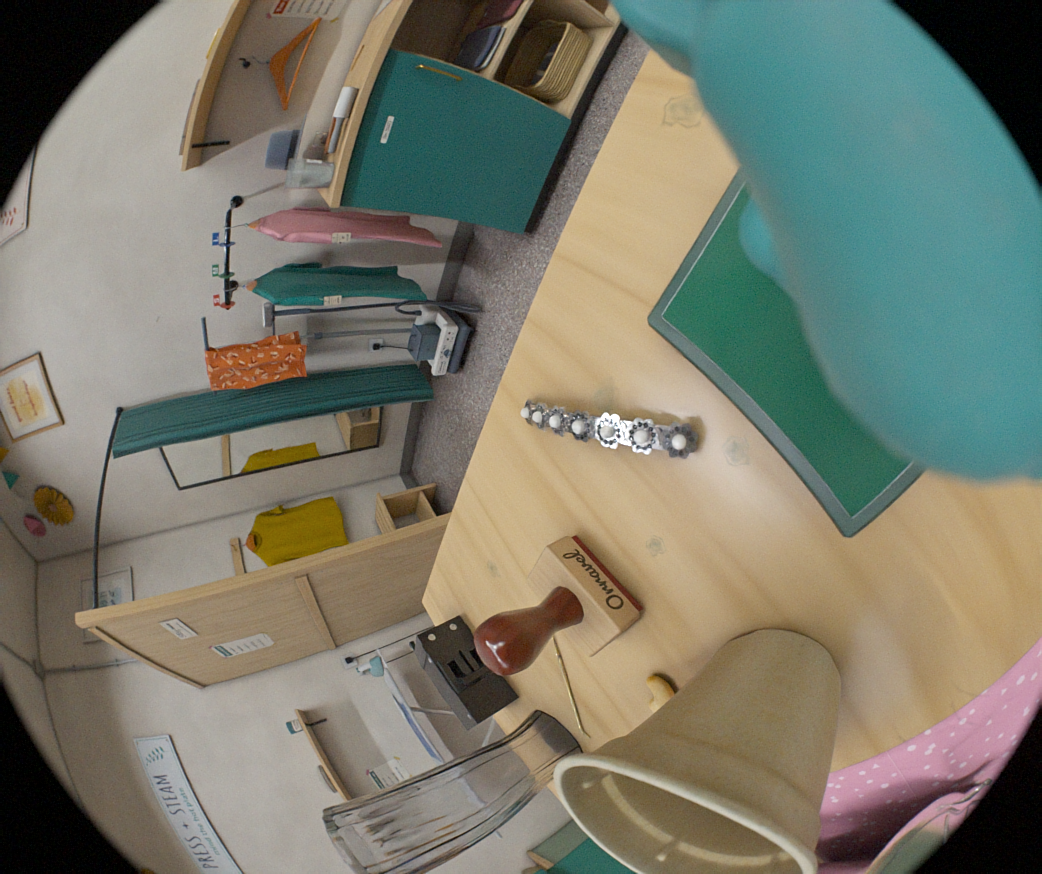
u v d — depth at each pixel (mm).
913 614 56
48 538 647
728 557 115
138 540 1357
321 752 1133
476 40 651
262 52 404
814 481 79
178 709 874
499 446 213
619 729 175
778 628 99
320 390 1606
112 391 857
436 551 1473
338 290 1142
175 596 659
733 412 106
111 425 926
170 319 946
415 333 1683
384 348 1895
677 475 127
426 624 2026
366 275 1388
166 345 998
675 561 133
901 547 63
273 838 622
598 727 190
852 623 76
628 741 70
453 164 901
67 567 786
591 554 168
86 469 862
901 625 60
